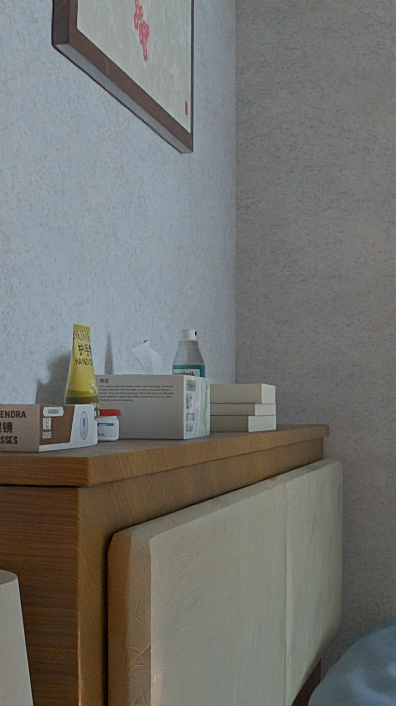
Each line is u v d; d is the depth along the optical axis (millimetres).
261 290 2502
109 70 1571
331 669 1863
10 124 1291
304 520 1806
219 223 2362
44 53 1393
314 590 1923
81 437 1078
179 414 1335
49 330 1414
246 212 2517
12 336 1299
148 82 1761
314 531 1920
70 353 1487
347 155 2472
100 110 1608
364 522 2432
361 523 2433
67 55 1459
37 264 1375
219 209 2363
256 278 2506
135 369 1772
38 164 1377
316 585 1948
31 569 926
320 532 1995
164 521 1060
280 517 1582
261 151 2515
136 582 970
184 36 1985
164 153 1944
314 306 2475
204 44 2241
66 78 1471
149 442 1236
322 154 2485
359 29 2477
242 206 2519
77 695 914
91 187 1571
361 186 2463
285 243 2495
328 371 2463
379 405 2436
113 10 1586
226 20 2448
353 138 2471
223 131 2407
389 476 2424
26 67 1336
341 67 2483
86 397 1158
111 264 1657
